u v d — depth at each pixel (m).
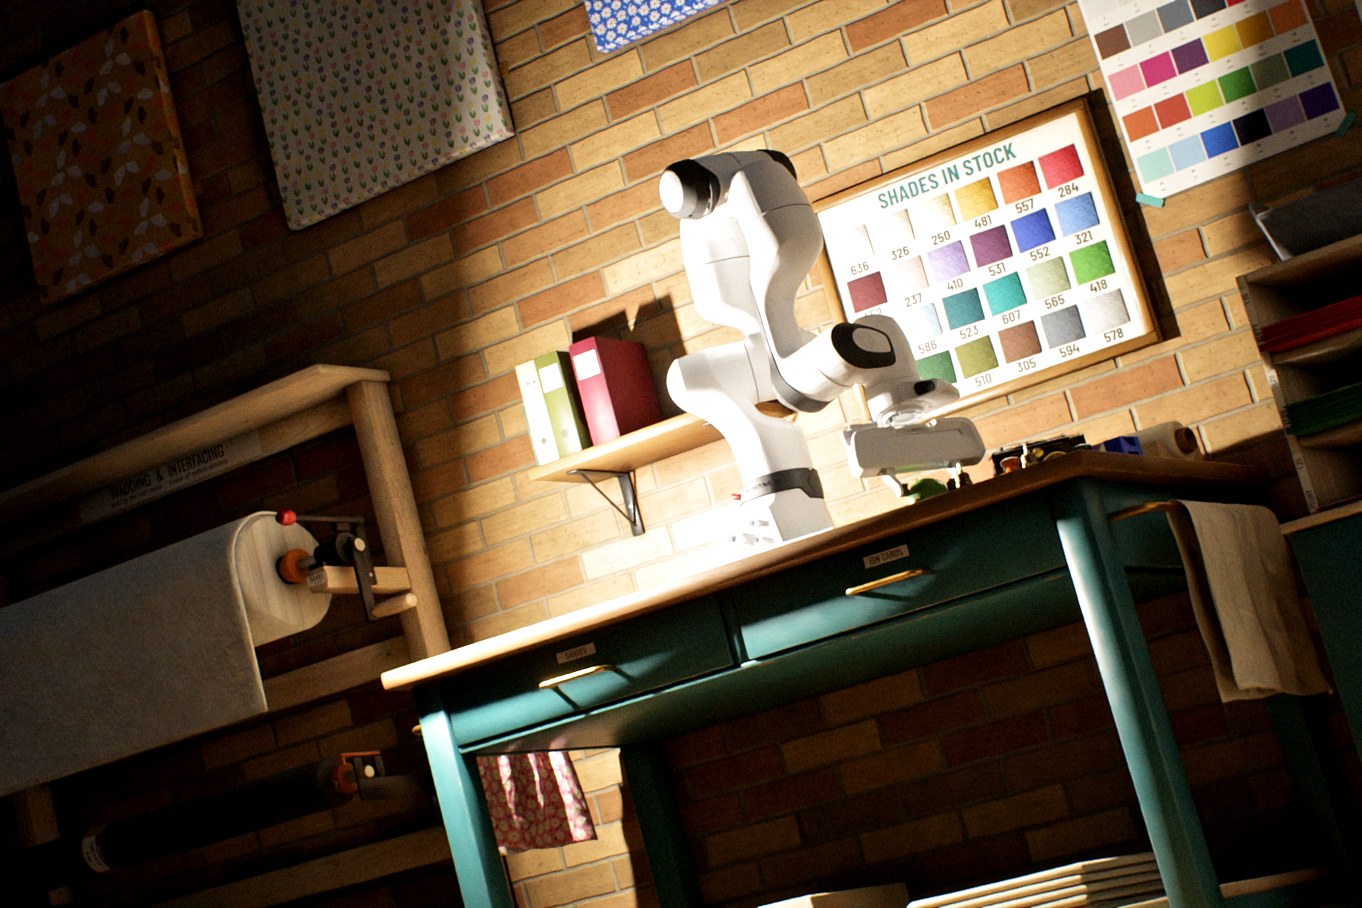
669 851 4.928
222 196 5.762
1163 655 4.537
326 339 5.580
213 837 5.272
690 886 4.932
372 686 5.462
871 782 4.826
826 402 4.272
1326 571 3.971
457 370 5.388
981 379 4.738
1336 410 4.044
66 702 5.369
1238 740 4.456
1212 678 4.487
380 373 5.436
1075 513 3.961
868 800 4.827
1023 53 4.742
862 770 4.838
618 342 5.056
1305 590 4.408
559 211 5.273
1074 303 4.648
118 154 5.891
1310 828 4.273
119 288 5.914
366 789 5.074
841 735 4.865
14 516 5.904
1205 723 4.489
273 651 5.611
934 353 4.791
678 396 4.452
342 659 5.447
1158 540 4.118
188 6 5.850
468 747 4.556
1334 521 3.992
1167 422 4.385
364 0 5.531
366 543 5.228
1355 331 4.078
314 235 5.614
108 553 5.887
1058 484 3.979
